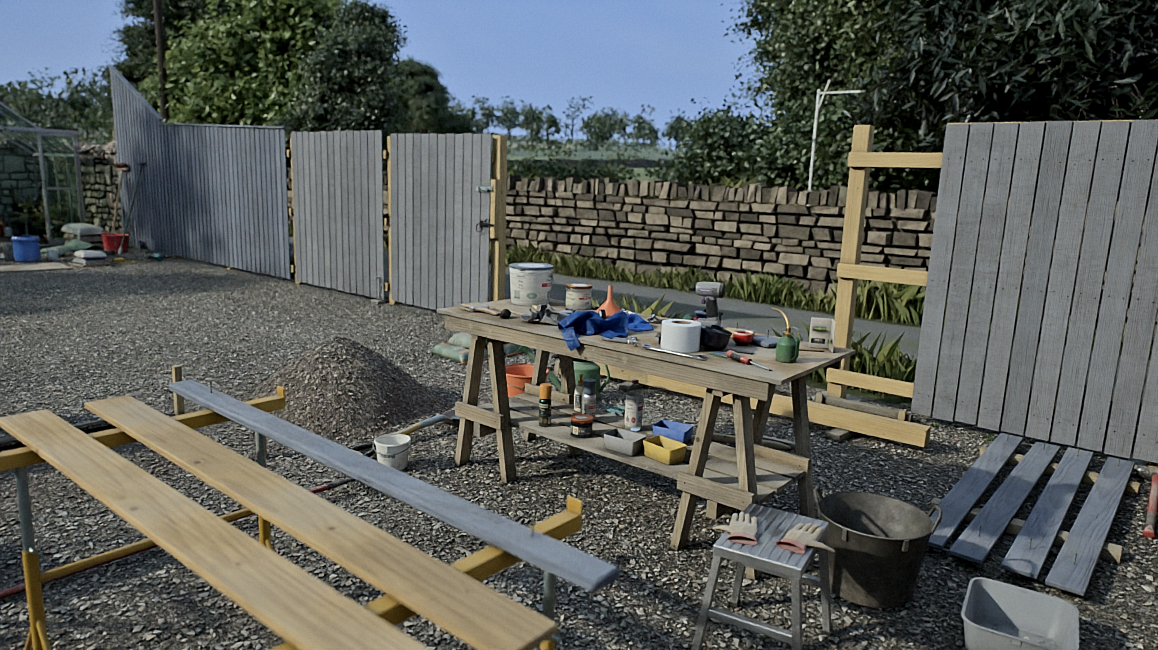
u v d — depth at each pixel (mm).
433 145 7621
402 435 3853
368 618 1229
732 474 3084
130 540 2971
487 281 7364
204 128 10670
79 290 8667
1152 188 3923
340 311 7893
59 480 3662
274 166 9606
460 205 7476
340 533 1513
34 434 1998
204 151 10762
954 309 4605
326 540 1482
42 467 3838
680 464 3173
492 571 1483
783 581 2839
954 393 4665
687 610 2623
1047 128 4184
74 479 1750
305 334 6774
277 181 9614
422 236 7915
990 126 4359
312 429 4196
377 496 3443
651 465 3151
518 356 6224
